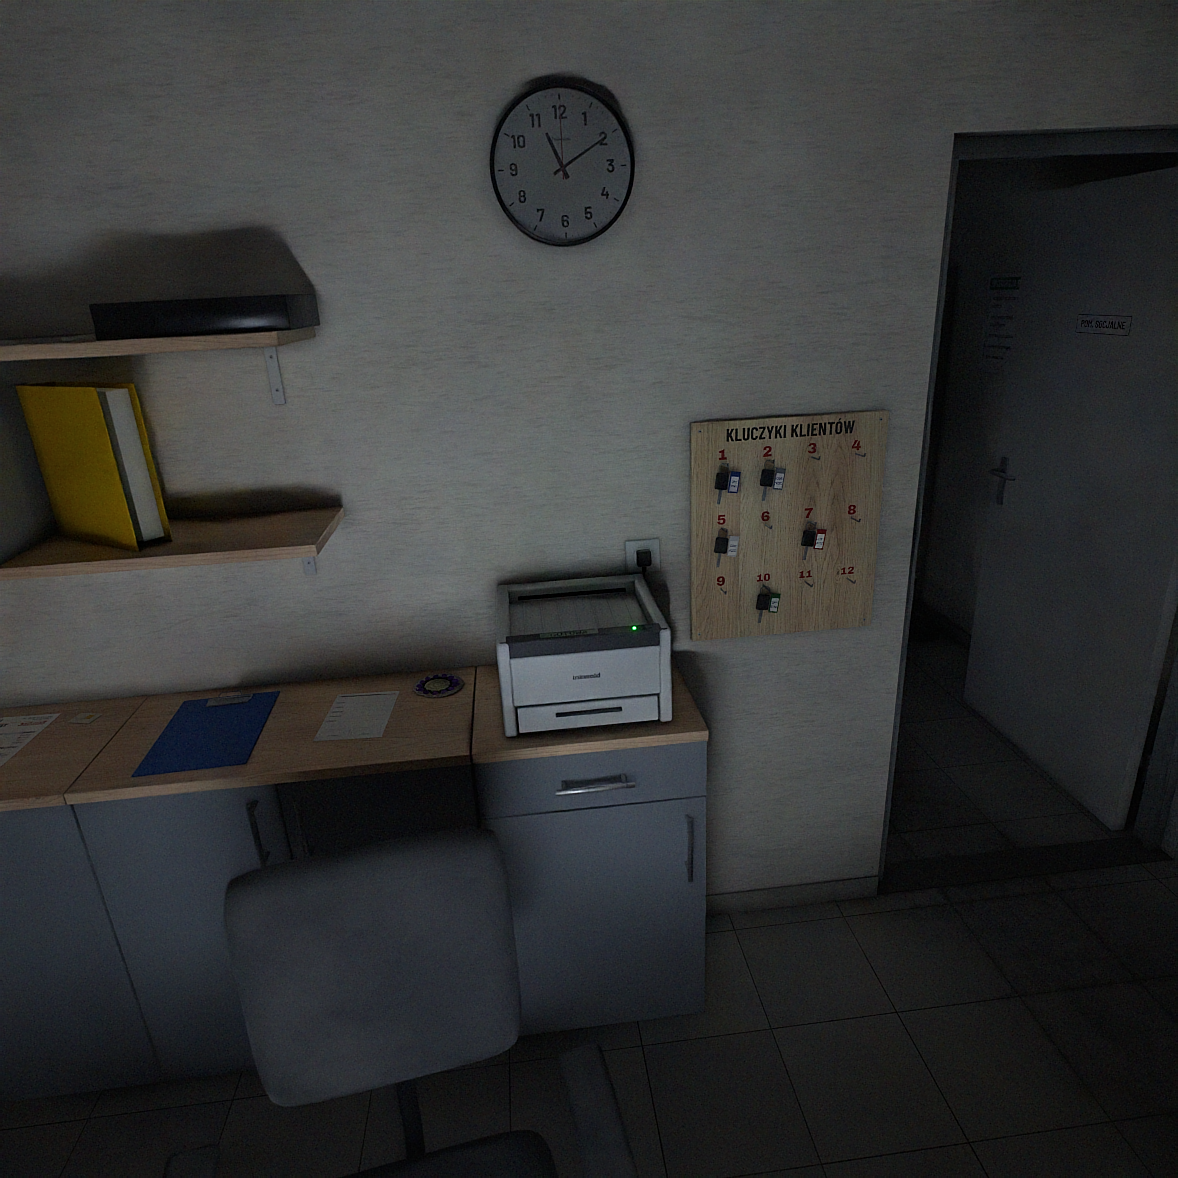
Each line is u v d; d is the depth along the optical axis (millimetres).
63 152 1529
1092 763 2684
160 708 1867
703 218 1692
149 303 1383
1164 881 2405
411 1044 1224
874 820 2311
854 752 2219
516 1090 1876
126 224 1582
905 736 3226
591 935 1834
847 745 2208
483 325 1720
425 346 1723
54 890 1640
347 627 1930
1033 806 2769
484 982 1229
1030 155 1764
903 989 2088
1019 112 1684
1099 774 2655
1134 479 2401
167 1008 1778
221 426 1736
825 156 1674
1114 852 2529
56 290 1610
